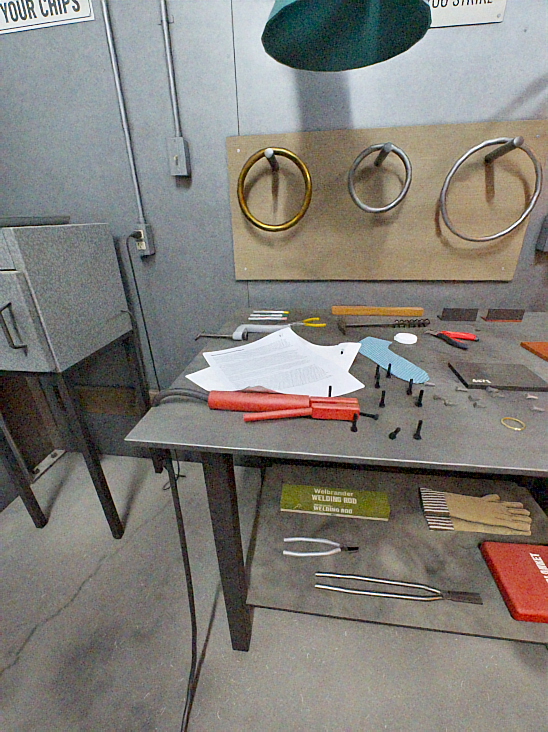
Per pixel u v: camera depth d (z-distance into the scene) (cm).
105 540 124.8
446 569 90.9
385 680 84.6
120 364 143.8
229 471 62.8
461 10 80.3
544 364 67.2
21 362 88.7
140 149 105.1
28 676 86.8
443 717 77.7
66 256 92.6
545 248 96.8
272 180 101.9
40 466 161.5
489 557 90.0
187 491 146.7
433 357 71.9
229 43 90.1
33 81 100.7
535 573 84.7
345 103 92.4
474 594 83.6
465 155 87.1
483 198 95.9
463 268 105.1
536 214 97.4
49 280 87.0
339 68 73.2
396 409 53.3
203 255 117.4
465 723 76.6
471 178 94.2
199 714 79.5
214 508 65.8
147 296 127.6
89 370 147.8
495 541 98.2
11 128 107.7
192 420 51.9
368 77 89.1
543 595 79.7
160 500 142.3
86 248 100.6
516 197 94.6
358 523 105.6
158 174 107.7
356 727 76.7
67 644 93.6
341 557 95.2
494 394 55.4
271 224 107.6
